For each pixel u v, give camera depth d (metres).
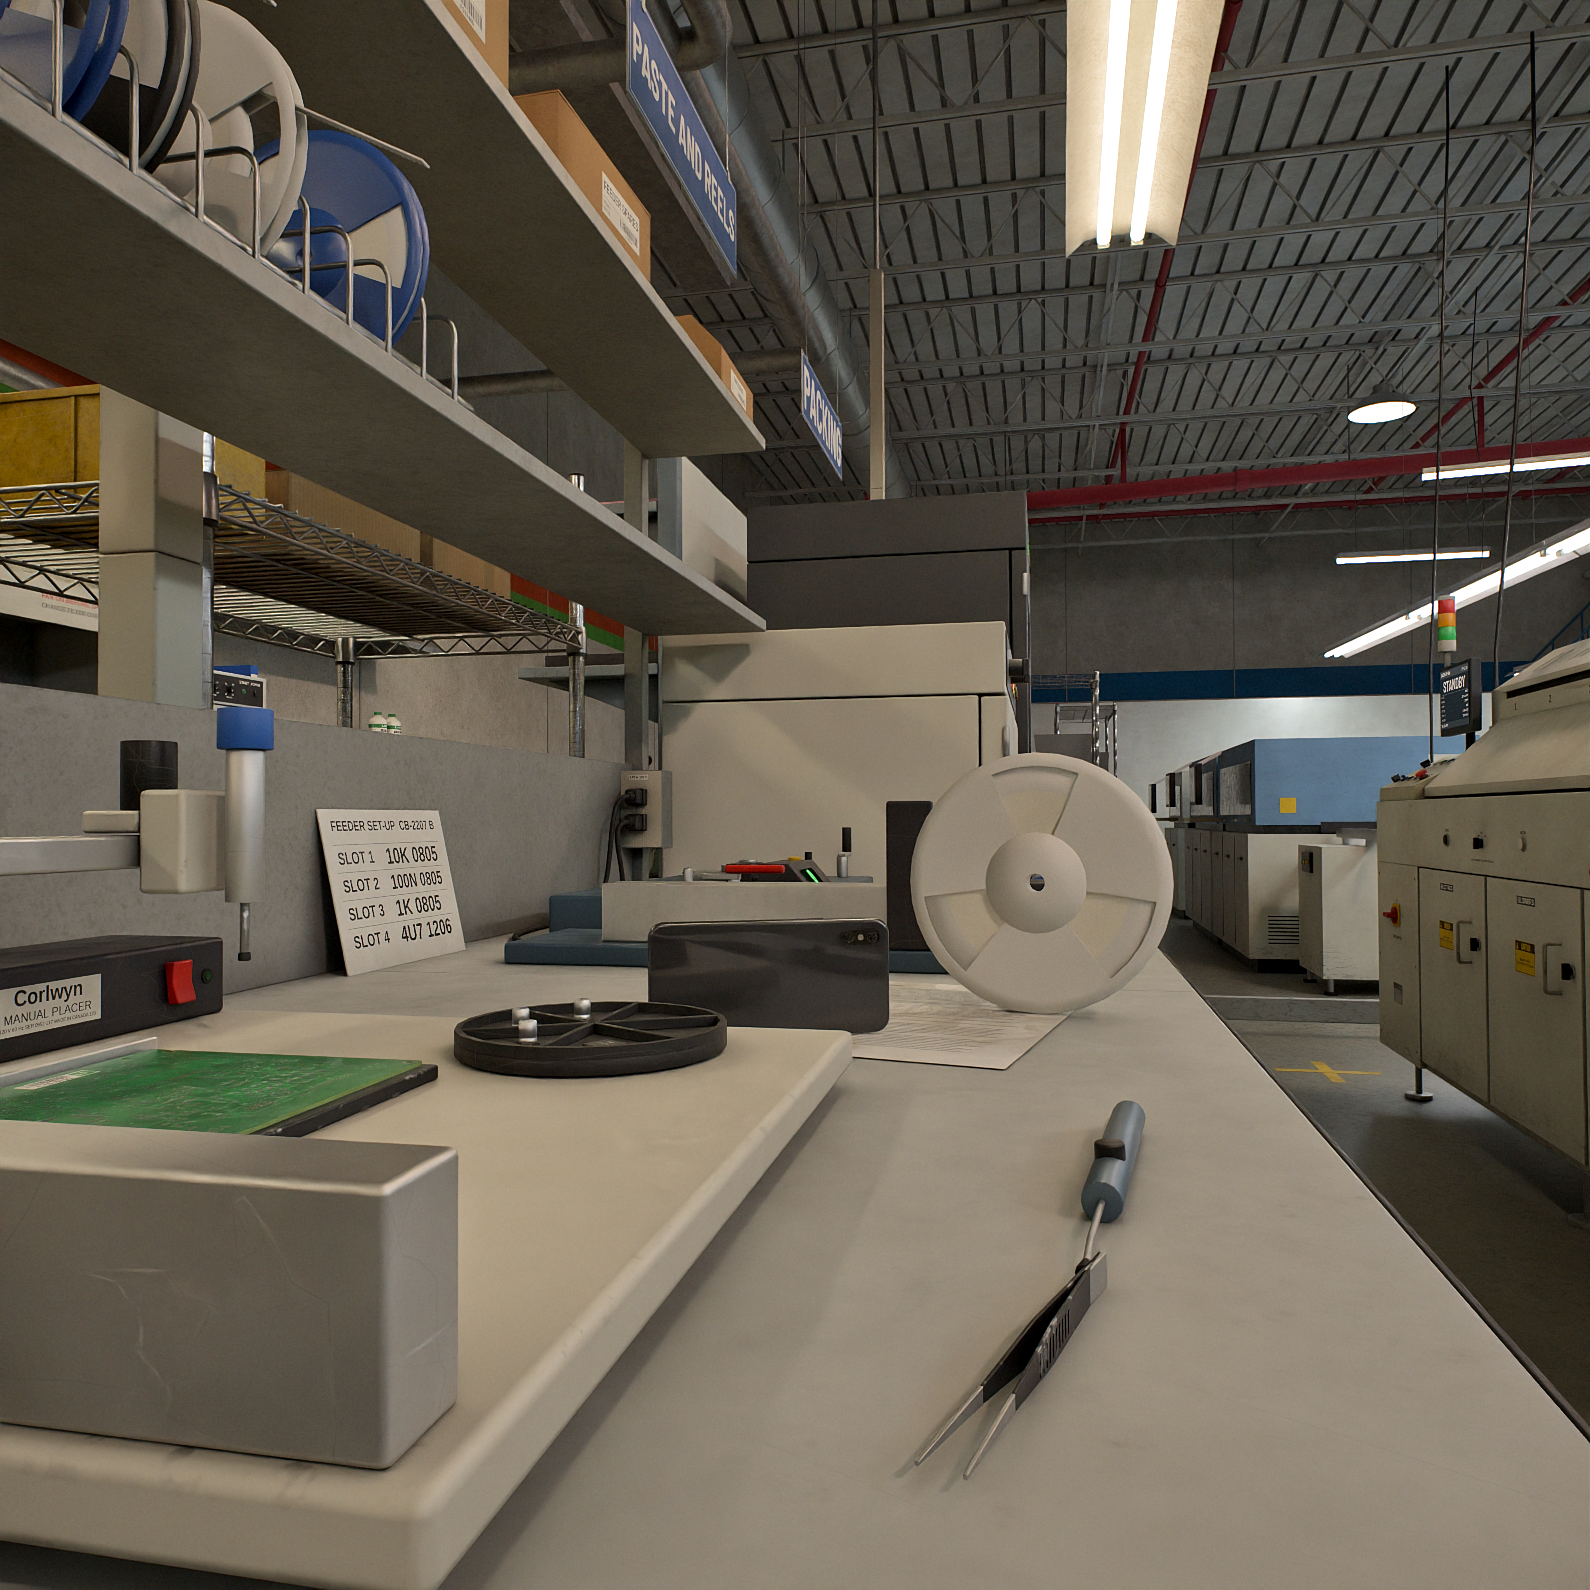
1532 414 13.276
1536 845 3.020
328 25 0.839
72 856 0.529
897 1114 0.535
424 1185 0.203
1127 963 0.778
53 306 0.656
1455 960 3.624
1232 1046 0.690
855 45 6.828
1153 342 9.900
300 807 1.005
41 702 0.746
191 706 0.972
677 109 2.205
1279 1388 0.277
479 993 0.914
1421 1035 3.978
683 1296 0.332
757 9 6.579
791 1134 0.448
